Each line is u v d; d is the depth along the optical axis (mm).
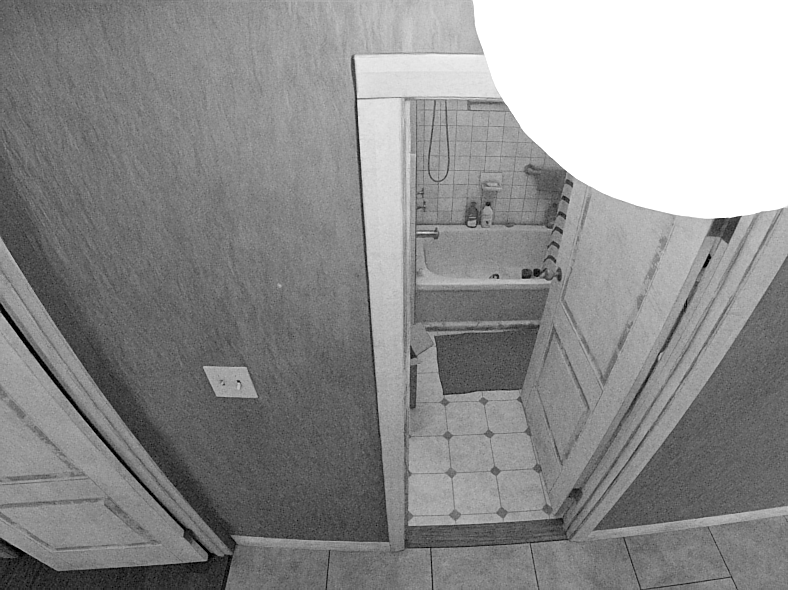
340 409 1088
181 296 853
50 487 1175
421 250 2945
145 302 864
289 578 1665
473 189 3037
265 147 656
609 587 1576
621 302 1287
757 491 1538
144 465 1211
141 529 1446
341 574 1683
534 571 1660
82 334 923
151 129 628
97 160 657
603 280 1405
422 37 551
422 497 1969
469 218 3129
